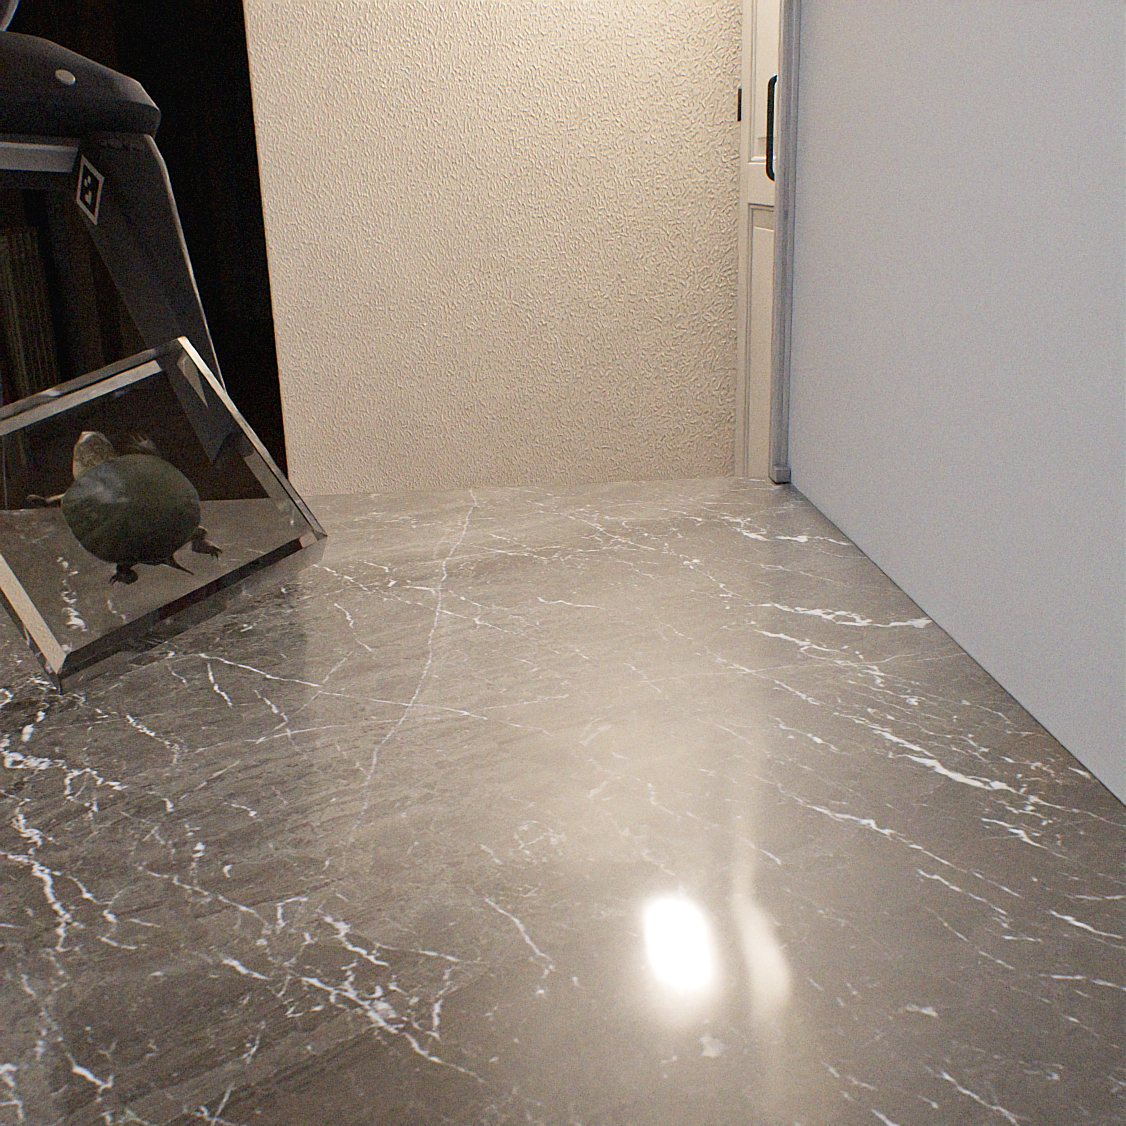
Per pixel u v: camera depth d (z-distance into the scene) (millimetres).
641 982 589
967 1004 567
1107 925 622
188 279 368
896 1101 510
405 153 2044
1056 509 805
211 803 768
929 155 998
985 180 892
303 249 2079
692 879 672
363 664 979
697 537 1287
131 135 390
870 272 1159
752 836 713
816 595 1105
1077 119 753
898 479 1108
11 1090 530
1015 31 832
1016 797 748
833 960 601
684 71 2036
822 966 597
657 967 599
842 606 1076
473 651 999
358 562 1236
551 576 1177
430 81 2014
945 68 956
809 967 596
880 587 1121
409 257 2095
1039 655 840
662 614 1069
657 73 2034
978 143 901
